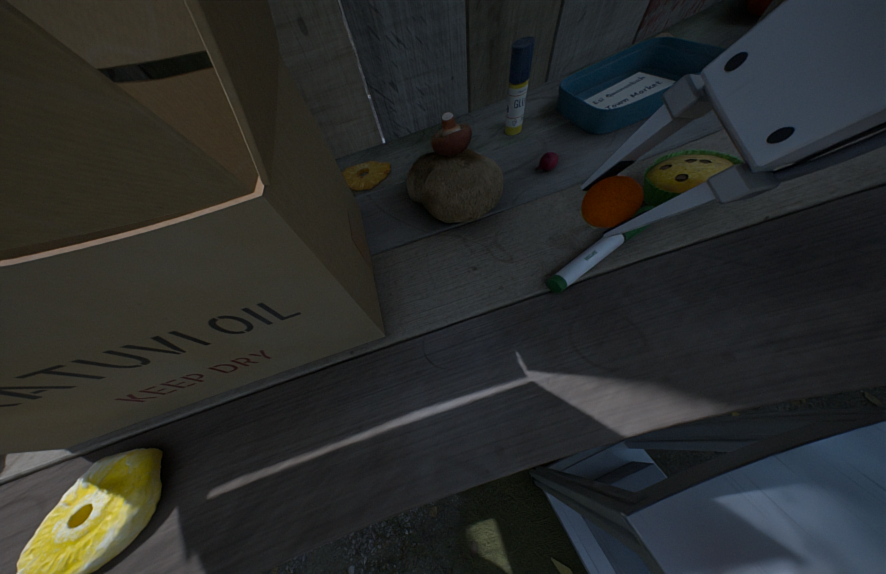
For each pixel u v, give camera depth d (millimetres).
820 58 131
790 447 295
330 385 256
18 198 98
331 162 305
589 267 260
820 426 327
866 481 279
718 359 212
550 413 210
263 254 150
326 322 222
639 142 192
